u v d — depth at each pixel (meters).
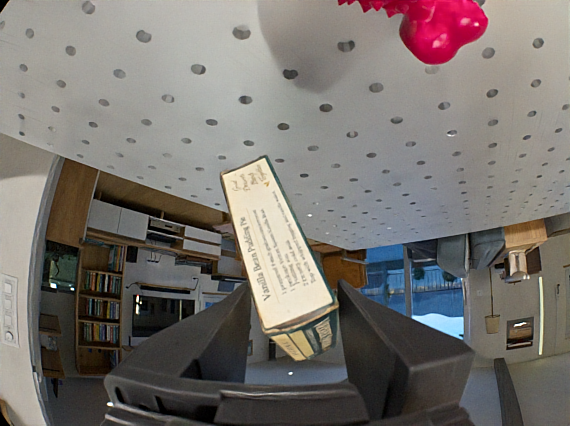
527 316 2.601
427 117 0.228
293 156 0.313
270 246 0.123
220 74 0.184
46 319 1.510
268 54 0.167
